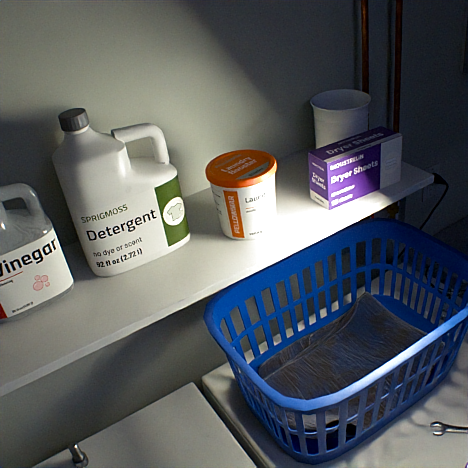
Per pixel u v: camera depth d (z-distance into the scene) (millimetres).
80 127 782
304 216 987
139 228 879
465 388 1087
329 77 1186
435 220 1682
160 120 1005
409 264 1567
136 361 1237
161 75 966
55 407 1163
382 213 1478
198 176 1109
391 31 1228
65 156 787
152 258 920
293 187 1086
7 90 830
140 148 1008
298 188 1079
